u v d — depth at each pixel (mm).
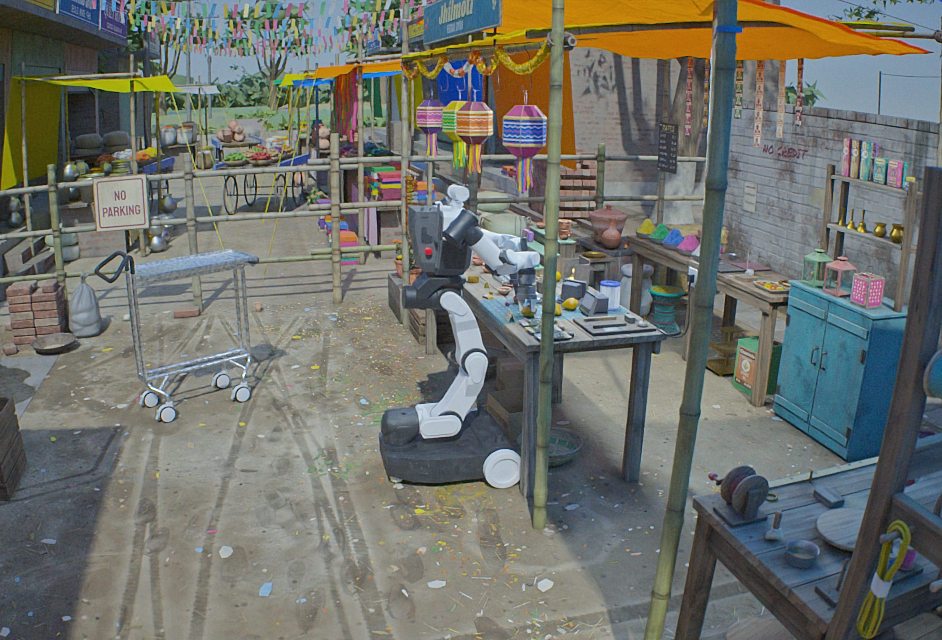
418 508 3606
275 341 5949
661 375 5333
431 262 3555
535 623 2783
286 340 5971
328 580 3024
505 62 3341
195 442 4198
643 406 3738
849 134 5729
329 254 6941
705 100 5646
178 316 6500
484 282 4464
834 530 1871
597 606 2882
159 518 3395
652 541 3328
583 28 3090
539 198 7309
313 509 3561
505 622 2792
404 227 6027
